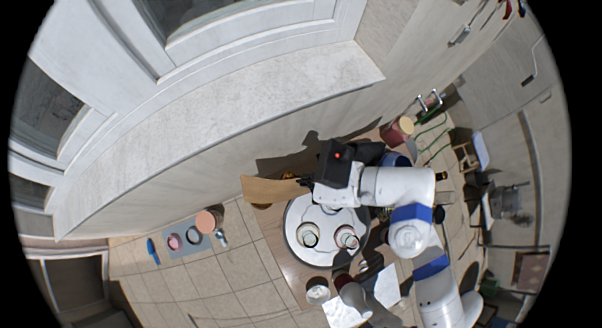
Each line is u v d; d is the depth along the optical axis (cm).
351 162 24.9
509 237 63.8
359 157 66.2
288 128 45.6
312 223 62.6
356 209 64.0
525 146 46.1
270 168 81.4
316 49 33.8
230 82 31.2
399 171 25.0
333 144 24.7
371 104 55.4
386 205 26.2
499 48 27.3
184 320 89.1
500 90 39.6
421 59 34.3
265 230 62.1
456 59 40.8
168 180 40.0
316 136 64.4
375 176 27.3
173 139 28.2
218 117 29.3
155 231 109.5
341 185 23.6
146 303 88.5
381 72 32.9
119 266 95.4
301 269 58.4
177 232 110.5
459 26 20.3
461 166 127.5
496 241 85.2
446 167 126.9
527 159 44.7
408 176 23.2
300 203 64.5
